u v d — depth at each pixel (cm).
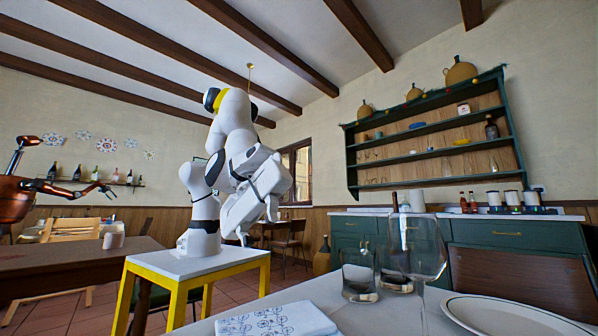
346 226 226.0
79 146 330.4
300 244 311.0
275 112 417.5
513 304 37.7
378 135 248.9
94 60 253.6
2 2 196.8
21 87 297.5
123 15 208.3
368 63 277.8
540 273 59.5
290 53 255.4
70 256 83.1
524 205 161.7
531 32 176.0
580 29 156.2
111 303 196.7
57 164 310.5
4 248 100.0
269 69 289.9
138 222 368.7
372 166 259.1
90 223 203.1
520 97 174.6
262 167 37.8
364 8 202.1
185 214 425.8
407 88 249.3
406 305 40.4
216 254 77.8
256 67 285.9
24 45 248.3
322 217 316.7
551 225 121.6
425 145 222.9
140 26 217.8
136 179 376.5
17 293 68.1
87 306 187.2
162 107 378.8
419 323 34.0
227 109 61.1
